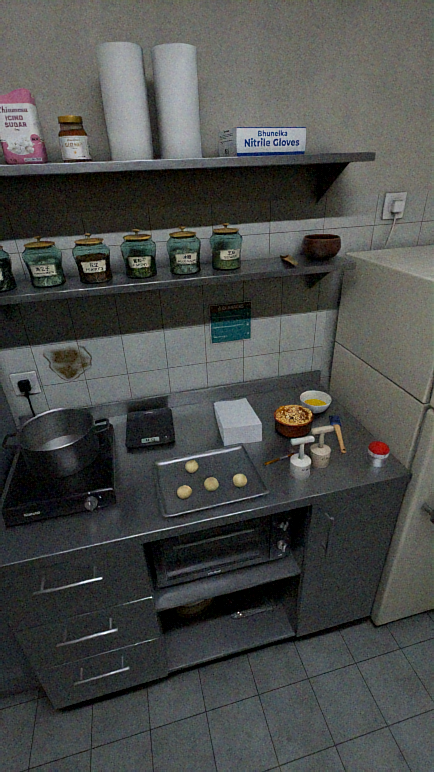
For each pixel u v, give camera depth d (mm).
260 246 1306
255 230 1276
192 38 1003
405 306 1107
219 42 1020
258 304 1403
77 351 1321
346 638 1559
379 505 1185
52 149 1041
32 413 1389
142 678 1324
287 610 1508
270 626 1497
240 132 971
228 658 1511
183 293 1316
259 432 1283
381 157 1264
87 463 1110
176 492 1099
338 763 1233
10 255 1136
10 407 1360
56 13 919
